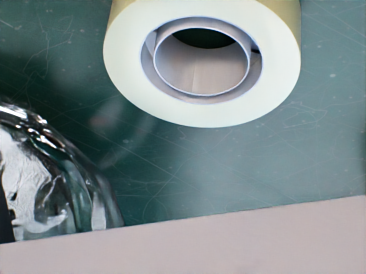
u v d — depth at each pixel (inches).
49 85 11.75
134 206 13.60
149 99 10.65
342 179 12.66
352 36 10.63
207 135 12.21
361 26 10.50
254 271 2.05
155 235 2.32
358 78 11.14
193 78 10.66
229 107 10.63
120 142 12.49
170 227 2.35
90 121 12.21
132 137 12.39
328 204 2.35
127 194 13.38
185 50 10.89
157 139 12.37
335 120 11.75
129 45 10.02
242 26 9.65
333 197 12.98
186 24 9.77
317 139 12.07
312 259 2.06
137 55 10.12
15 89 11.87
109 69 10.33
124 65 10.26
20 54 11.37
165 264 2.15
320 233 2.19
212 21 9.77
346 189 12.82
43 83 11.73
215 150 12.43
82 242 2.34
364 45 10.72
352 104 11.50
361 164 12.37
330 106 11.56
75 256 2.27
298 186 12.87
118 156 12.73
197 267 2.11
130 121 12.14
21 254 2.33
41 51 11.29
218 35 10.81
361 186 12.73
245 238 2.22
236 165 12.64
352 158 12.29
